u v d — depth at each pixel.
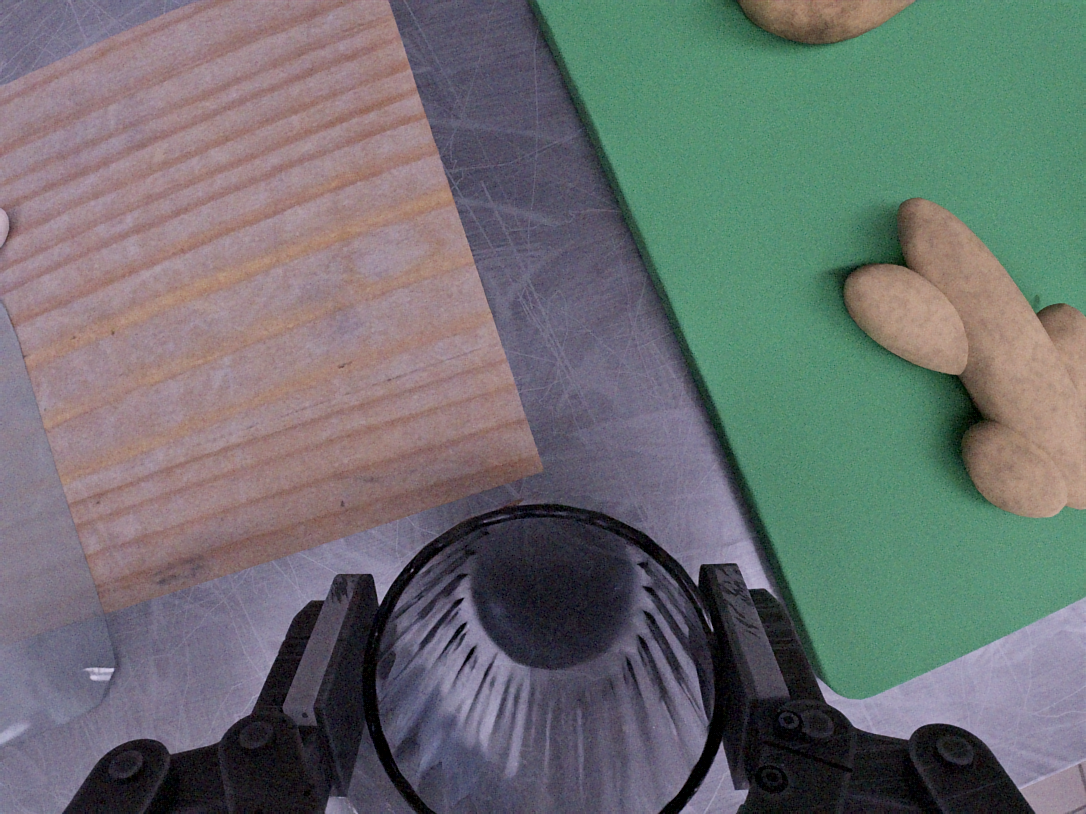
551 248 0.233
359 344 0.232
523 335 0.231
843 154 0.219
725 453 0.221
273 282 0.236
